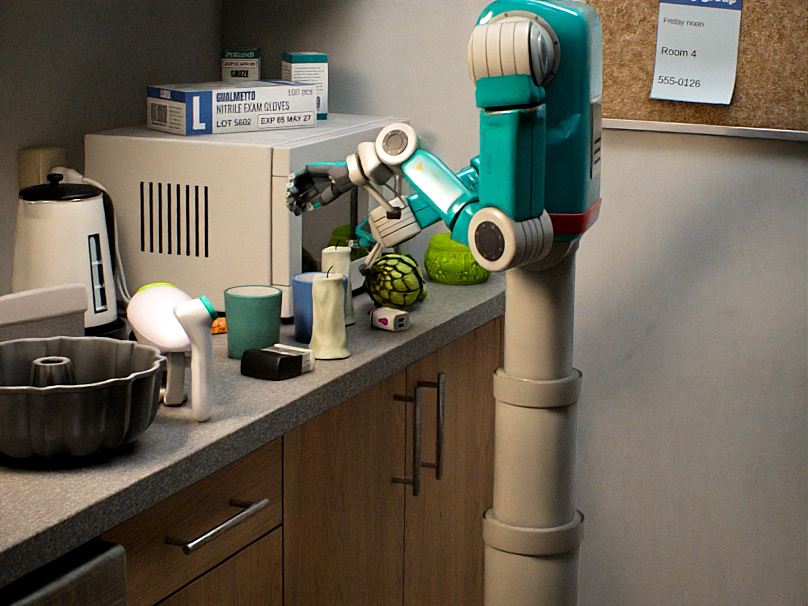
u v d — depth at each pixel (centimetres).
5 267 279.2
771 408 308.4
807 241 300.8
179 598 219.2
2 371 220.0
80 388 199.6
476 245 227.2
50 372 209.2
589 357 319.6
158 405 230.5
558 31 227.1
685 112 303.7
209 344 221.0
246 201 274.2
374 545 274.0
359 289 304.2
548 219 227.2
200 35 328.4
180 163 277.5
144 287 237.5
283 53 306.7
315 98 294.1
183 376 227.2
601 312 317.2
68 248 256.2
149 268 283.0
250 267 276.0
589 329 318.6
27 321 237.8
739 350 308.8
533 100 218.8
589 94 229.7
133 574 208.6
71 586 188.9
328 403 244.4
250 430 223.9
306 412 238.3
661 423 316.6
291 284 274.9
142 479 200.7
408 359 269.0
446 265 307.7
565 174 229.6
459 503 306.3
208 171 275.8
